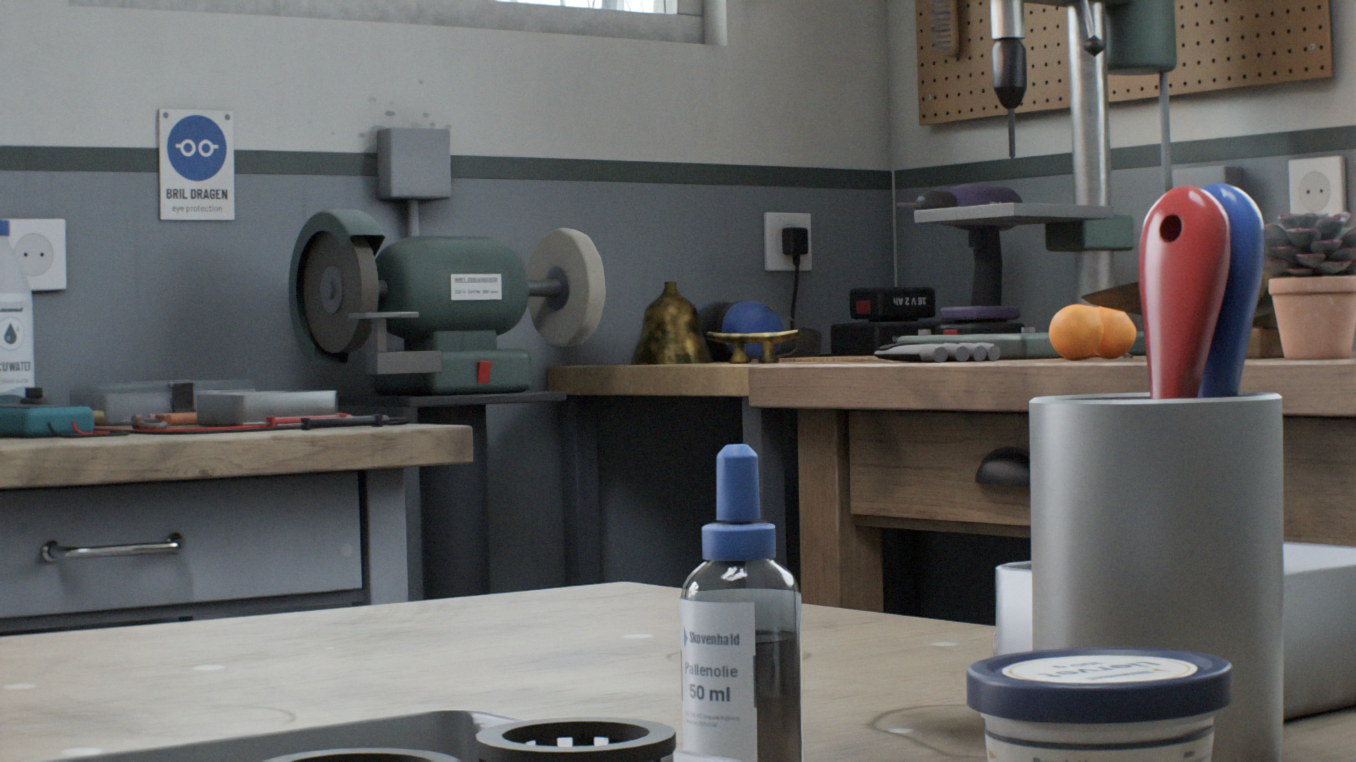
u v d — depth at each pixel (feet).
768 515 8.786
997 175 10.522
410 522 9.483
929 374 7.831
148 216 8.758
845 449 8.501
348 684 2.824
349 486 7.311
